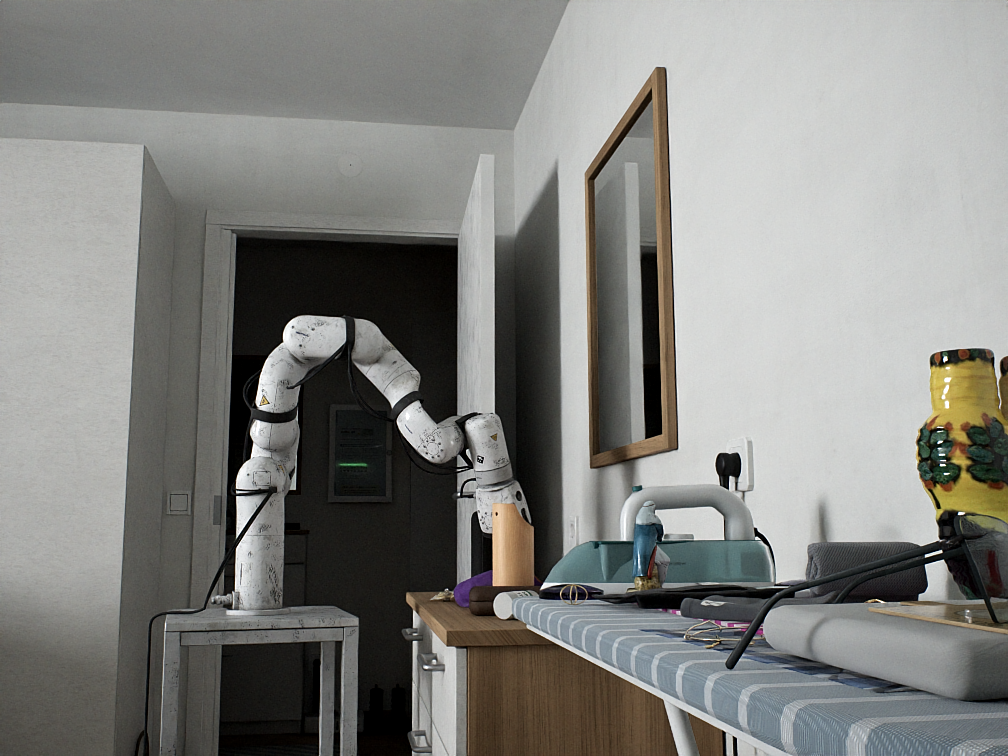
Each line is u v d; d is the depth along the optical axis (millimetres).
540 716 1553
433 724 1903
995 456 699
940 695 432
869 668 464
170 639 1796
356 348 1984
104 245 2923
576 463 2665
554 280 2996
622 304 2204
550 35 3062
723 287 1644
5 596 2740
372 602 5122
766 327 1472
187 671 3319
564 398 2827
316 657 5029
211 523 3409
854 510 1206
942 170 1038
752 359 1520
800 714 411
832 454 1264
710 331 1699
